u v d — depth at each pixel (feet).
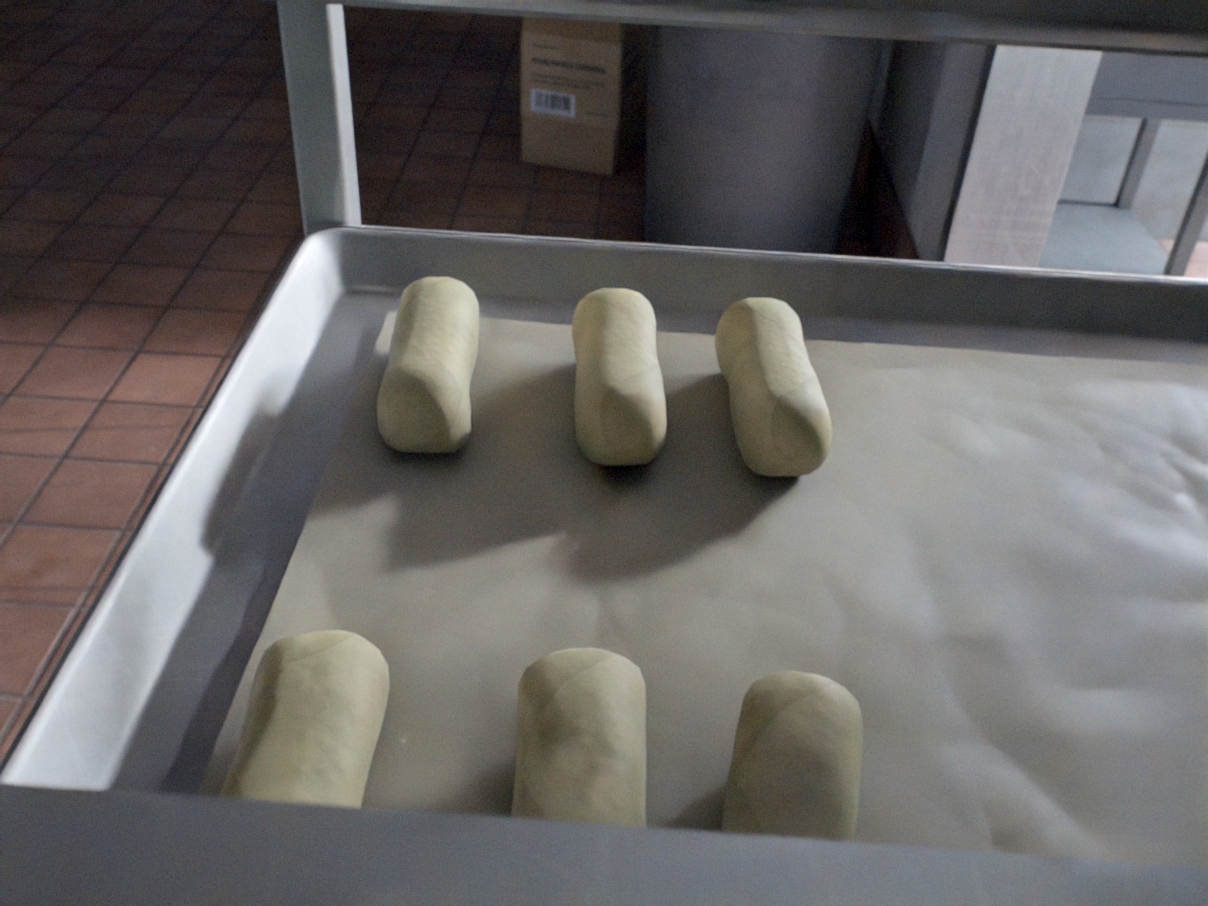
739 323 1.643
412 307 1.625
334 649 1.095
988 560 1.427
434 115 10.019
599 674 1.084
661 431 1.490
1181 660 1.303
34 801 0.555
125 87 10.225
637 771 1.025
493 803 1.110
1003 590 1.385
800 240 7.573
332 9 1.751
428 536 1.411
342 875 0.531
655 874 0.538
